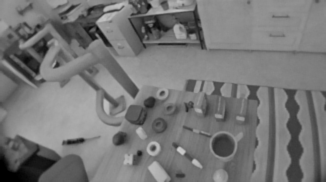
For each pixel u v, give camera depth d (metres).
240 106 0.511
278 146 0.986
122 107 1.681
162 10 1.828
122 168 0.561
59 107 2.098
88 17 2.330
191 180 0.468
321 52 1.381
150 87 0.837
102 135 1.542
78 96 2.139
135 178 0.520
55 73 0.719
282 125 1.079
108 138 1.496
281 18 1.272
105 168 0.577
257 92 1.358
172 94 0.759
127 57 2.444
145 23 2.328
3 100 2.878
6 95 2.953
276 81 1.369
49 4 3.122
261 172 0.909
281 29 1.344
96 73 2.384
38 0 3.181
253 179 0.896
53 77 0.724
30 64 3.225
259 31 1.462
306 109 1.082
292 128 1.032
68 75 0.726
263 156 0.979
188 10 1.637
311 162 0.815
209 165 0.487
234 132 0.541
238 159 0.470
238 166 0.454
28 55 2.967
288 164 0.874
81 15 2.450
